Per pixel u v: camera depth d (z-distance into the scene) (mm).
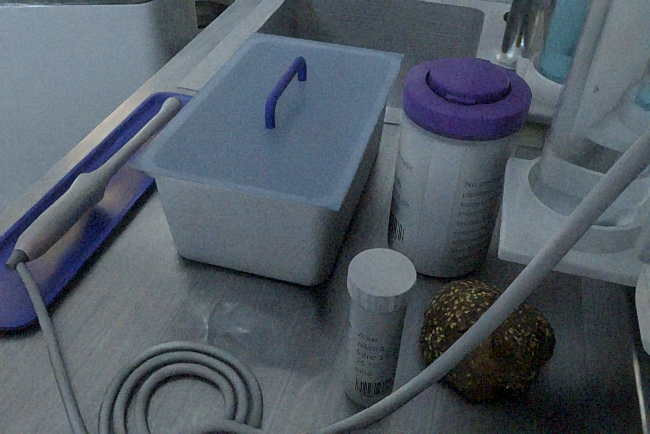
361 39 1239
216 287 576
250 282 582
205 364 502
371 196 690
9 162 1369
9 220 642
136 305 556
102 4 1178
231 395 476
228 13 1089
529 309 528
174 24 1385
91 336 528
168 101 784
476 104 483
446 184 518
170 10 1332
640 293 259
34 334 528
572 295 580
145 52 1237
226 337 531
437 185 522
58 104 1290
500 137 487
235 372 494
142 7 1180
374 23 1211
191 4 1750
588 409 481
